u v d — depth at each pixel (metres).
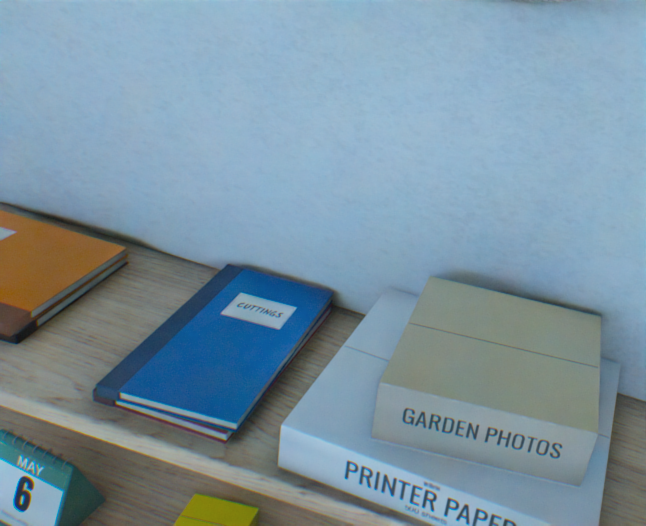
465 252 0.688
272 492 0.536
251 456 0.547
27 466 0.736
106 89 0.695
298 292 0.710
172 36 0.658
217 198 0.721
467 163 0.650
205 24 0.647
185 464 0.543
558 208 0.650
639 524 0.570
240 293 0.688
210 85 0.671
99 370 0.591
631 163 0.619
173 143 0.705
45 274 0.651
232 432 0.562
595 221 0.648
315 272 0.733
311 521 0.828
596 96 0.601
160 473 0.841
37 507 0.733
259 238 0.730
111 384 0.551
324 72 0.642
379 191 0.680
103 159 0.730
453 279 0.703
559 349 0.591
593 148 0.620
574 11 0.577
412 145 0.654
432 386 0.517
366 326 0.651
